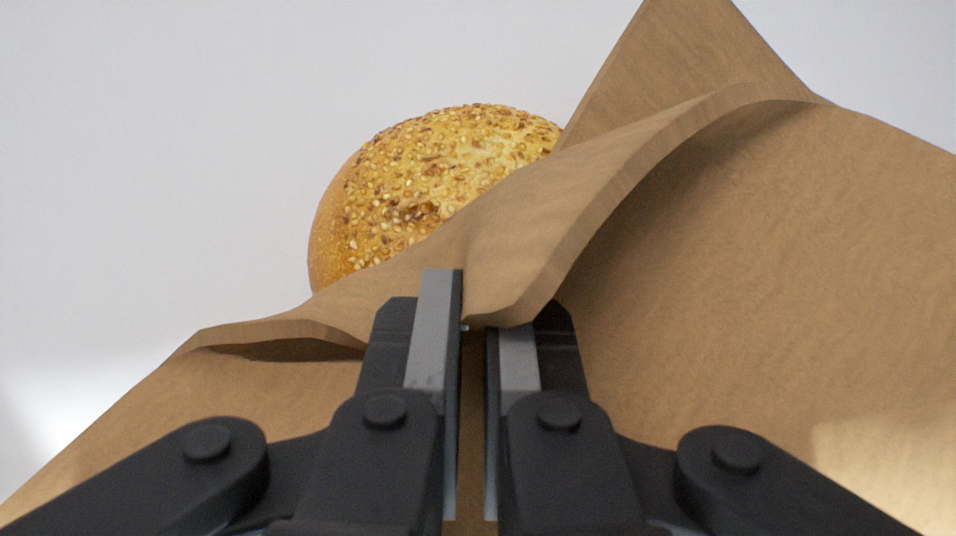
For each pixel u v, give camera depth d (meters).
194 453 0.072
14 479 0.163
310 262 0.163
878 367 0.114
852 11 0.210
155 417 0.127
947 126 0.193
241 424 0.078
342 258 0.152
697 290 0.123
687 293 0.123
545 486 0.070
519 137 0.156
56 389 0.171
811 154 0.120
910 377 0.113
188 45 0.213
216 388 0.132
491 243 0.106
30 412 0.169
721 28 0.162
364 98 0.203
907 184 0.116
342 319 0.129
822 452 0.114
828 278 0.118
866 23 0.208
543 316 0.111
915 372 0.112
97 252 0.186
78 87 0.208
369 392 0.084
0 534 0.064
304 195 0.191
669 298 0.124
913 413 0.112
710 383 0.119
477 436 0.126
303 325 0.126
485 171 0.150
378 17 0.215
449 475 0.092
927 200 0.115
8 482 0.162
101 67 0.211
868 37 0.206
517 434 0.077
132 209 0.191
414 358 0.092
